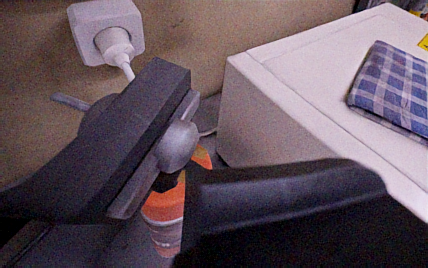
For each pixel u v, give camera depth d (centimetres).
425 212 12.8
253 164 26.7
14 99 22.8
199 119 42.0
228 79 24.3
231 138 28.8
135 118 7.3
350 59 27.8
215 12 37.2
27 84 22.6
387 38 35.5
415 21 46.2
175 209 14.7
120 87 31.6
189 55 38.5
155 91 8.4
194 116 42.4
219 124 30.2
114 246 24.2
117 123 6.9
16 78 21.7
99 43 21.0
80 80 26.4
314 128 17.5
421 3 117.9
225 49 44.3
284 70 23.4
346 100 21.2
